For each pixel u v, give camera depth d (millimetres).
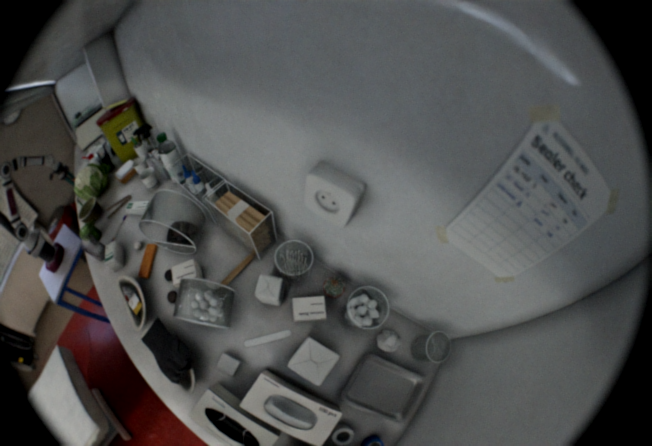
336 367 403
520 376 153
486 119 123
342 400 354
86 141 783
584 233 88
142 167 638
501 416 127
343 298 506
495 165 143
